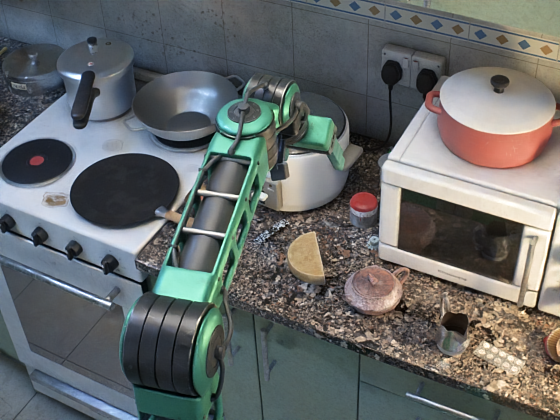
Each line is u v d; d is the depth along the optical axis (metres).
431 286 1.792
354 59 2.080
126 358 0.955
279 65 2.201
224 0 2.160
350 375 1.822
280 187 1.905
